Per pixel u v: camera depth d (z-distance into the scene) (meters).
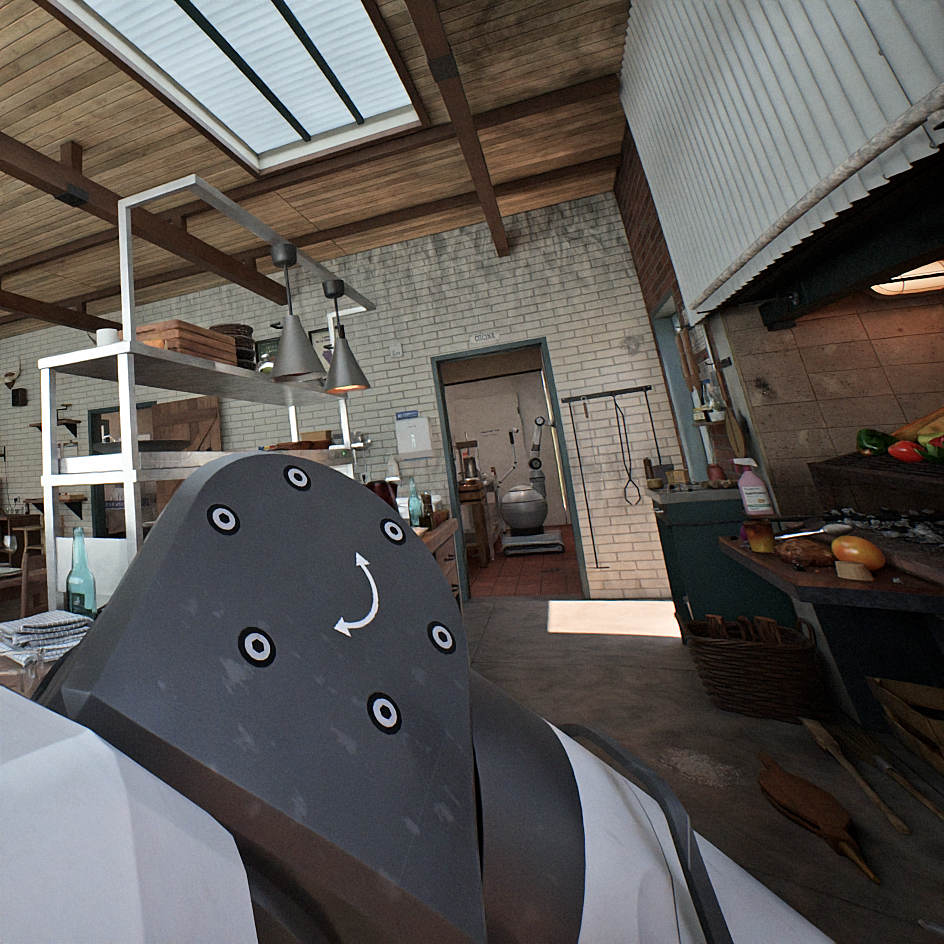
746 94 1.735
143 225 4.102
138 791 0.061
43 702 0.130
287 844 0.100
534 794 0.141
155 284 6.169
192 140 3.731
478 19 2.749
